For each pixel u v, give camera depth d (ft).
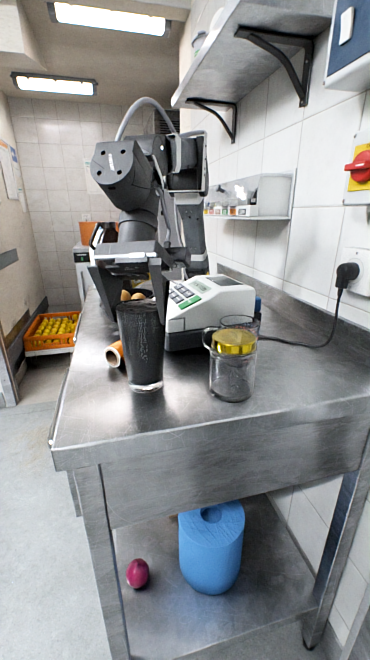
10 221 7.818
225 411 1.518
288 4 1.853
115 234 3.285
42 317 9.326
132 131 9.697
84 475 1.373
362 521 2.201
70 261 10.683
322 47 2.124
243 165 3.479
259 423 1.521
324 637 2.790
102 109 9.286
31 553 3.647
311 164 2.355
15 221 8.247
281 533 3.098
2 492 4.443
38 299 9.885
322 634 2.817
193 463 1.545
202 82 2.905
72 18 4.733
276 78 2.690
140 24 4.935
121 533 3.105
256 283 3.343
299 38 2.146
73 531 3.896
